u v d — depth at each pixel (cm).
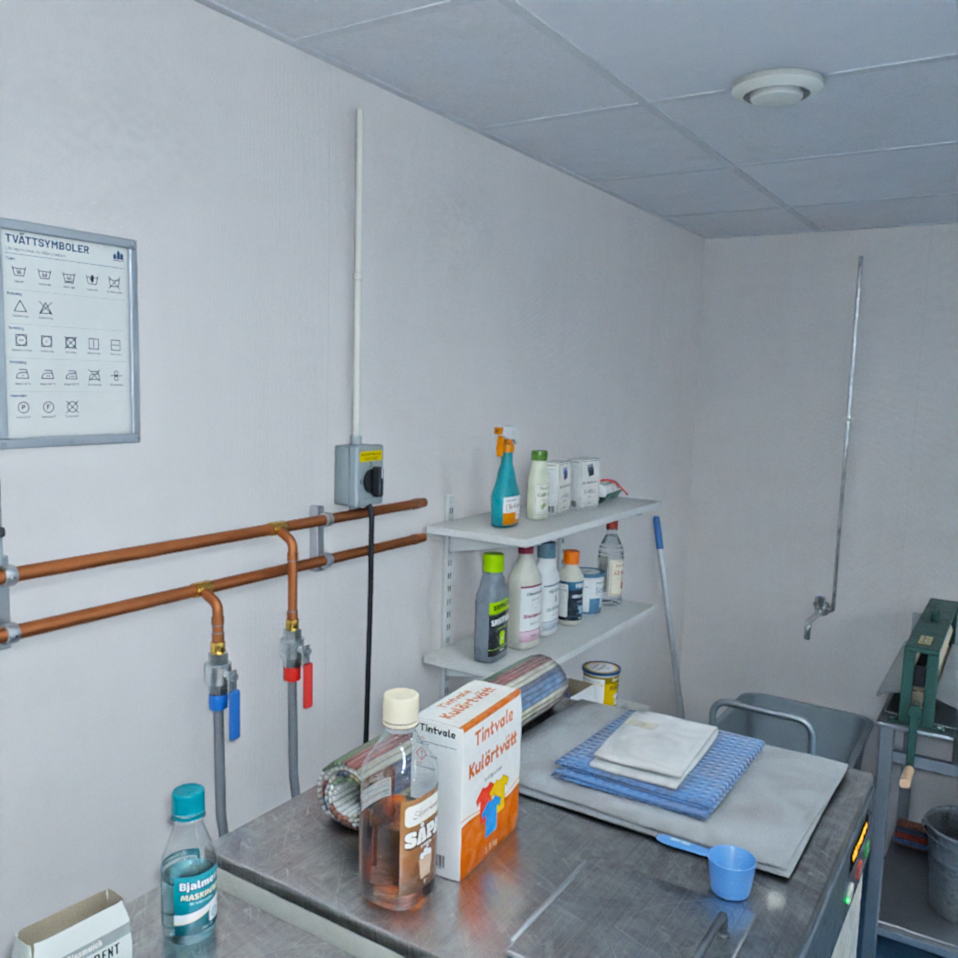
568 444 260.9
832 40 146.3
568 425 259.8
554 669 168.9
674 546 348.5
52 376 122.6
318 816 126.5
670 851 119.8
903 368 312.2
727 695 357.5
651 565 328.6
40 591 124.1
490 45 152.7
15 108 115.2
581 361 263.4
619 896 107.6
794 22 139.5
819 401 328.6
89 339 126.9
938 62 154.7
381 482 172.5
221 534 145.7
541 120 195.1
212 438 147.6
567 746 149.9
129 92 129.0
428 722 110.9
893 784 325.8
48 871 129.1
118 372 131.3
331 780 124.8
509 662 200.6
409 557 198.2
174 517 142.5
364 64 163.9
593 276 265.1
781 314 333.4
